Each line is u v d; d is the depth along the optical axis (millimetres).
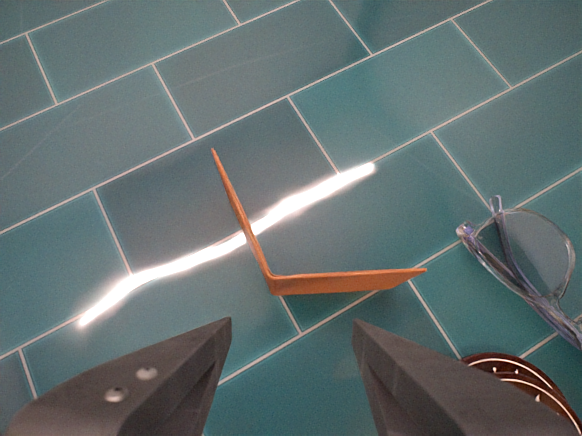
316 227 240
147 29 287
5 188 246
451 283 229
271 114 264
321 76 274
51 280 228
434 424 75
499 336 220
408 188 248
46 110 264
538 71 277
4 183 247
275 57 279
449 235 238
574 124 264
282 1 296
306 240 237
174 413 108
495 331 221
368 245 236
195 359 103
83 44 282
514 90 272
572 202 246
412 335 220
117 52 280
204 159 254
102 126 261
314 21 290
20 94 268
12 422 66
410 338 219
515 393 77
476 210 244
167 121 262
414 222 241
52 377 212
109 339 218
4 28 286
